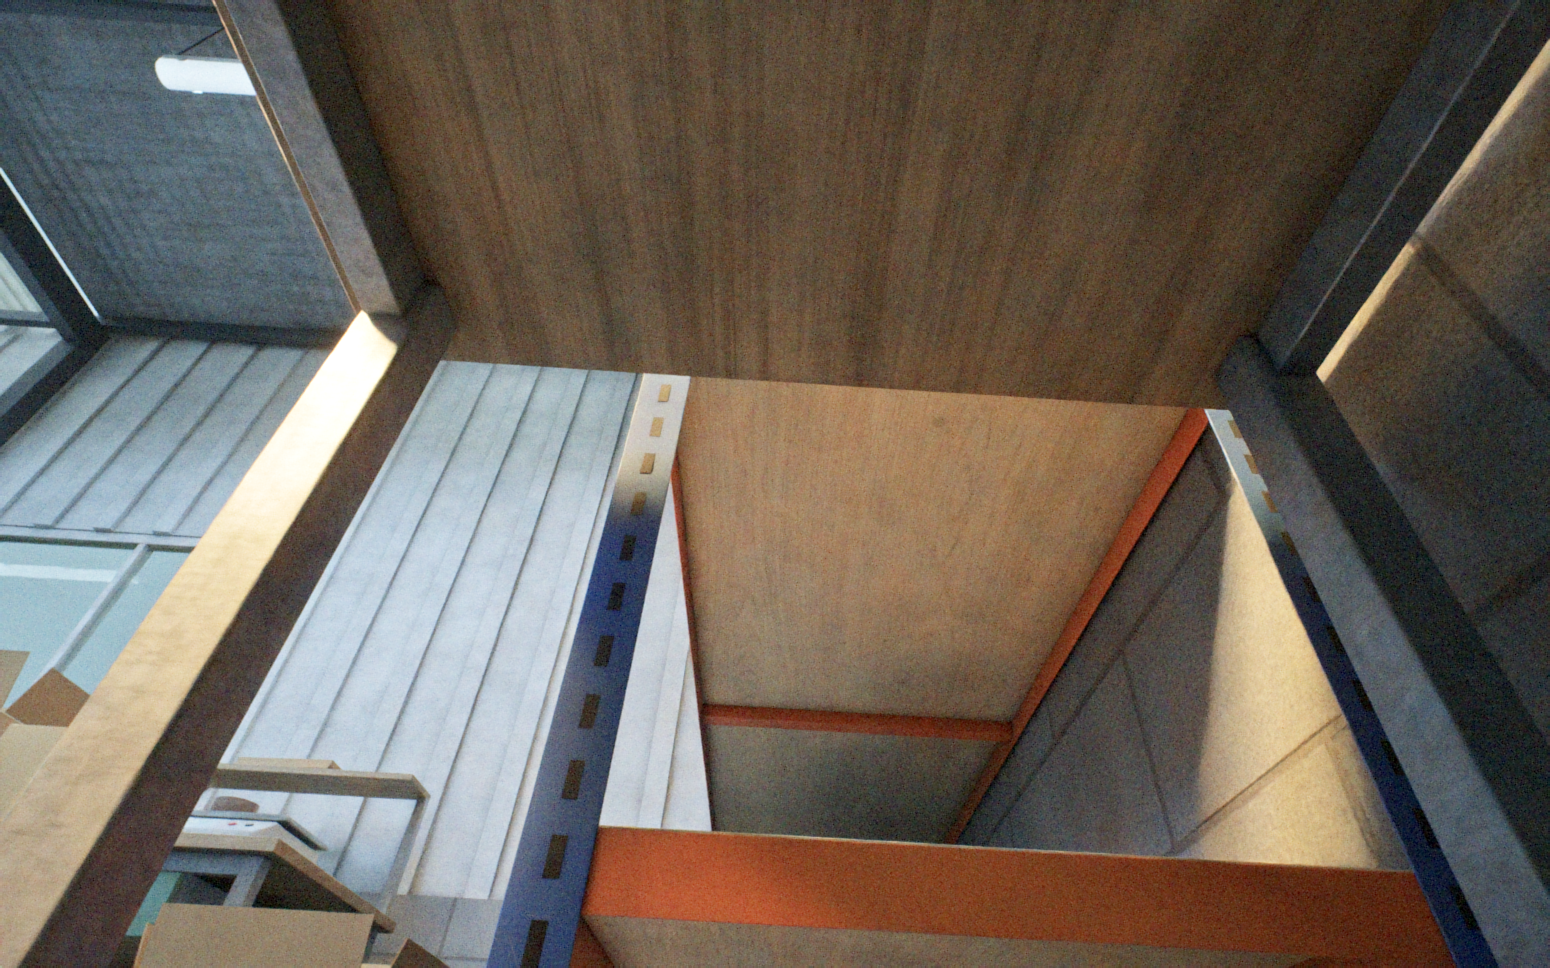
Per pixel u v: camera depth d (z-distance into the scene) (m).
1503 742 0.323
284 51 0.362
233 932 1.290
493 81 0.408
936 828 1.601
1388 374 0.494
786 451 0.792
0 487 3.397
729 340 0.527
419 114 0.422
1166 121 0.410
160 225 3.695
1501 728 0.327
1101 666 0.910
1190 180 0.433
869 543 0.900
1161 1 0.369
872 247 0.471
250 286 3.913
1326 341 0.461
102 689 0.307
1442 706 0.334
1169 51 0.385
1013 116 0.411
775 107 0.412
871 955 0.564
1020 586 0.952
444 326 0.507
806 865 0.391
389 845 2.511
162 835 0.298
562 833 0.392
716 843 0.395
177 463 3.540
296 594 0.371
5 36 3.147
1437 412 0.454
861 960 0.578
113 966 1.893
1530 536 0.392
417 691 2.867
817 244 0.471
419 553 3.278
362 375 0.437
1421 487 0.462
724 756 1.369
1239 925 0.382
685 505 0.862
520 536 3.338
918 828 1.605
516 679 2.919
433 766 2.666
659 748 2.748
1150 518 0.797
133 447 3.591
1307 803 0.544
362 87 0.412
